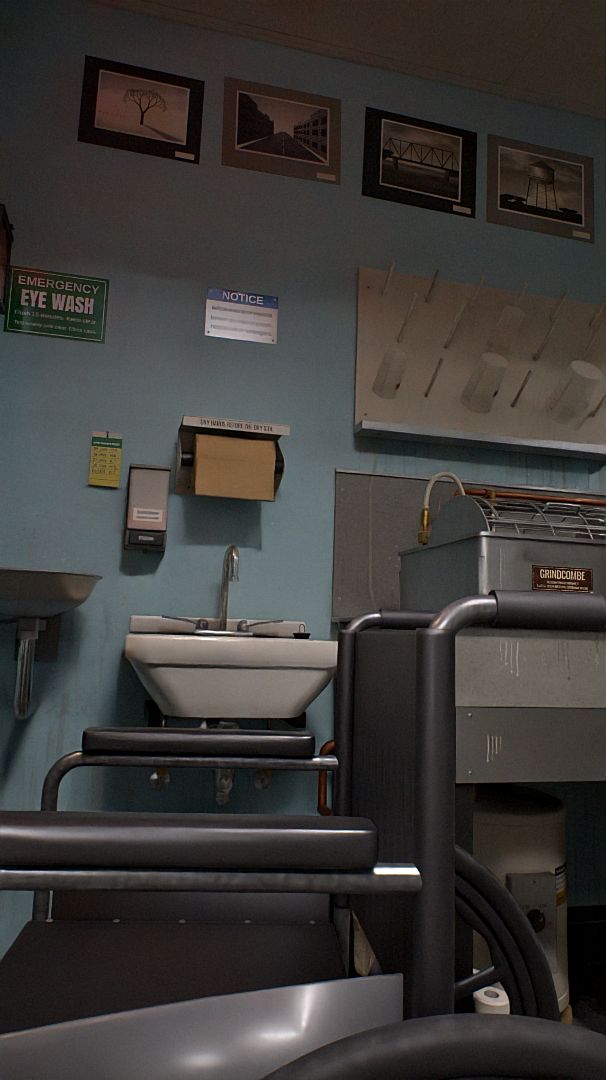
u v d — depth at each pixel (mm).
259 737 1017
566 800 2047
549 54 2142
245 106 2083
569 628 588
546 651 1277
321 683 1540
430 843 547
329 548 1974
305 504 1973
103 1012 743
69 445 1842
